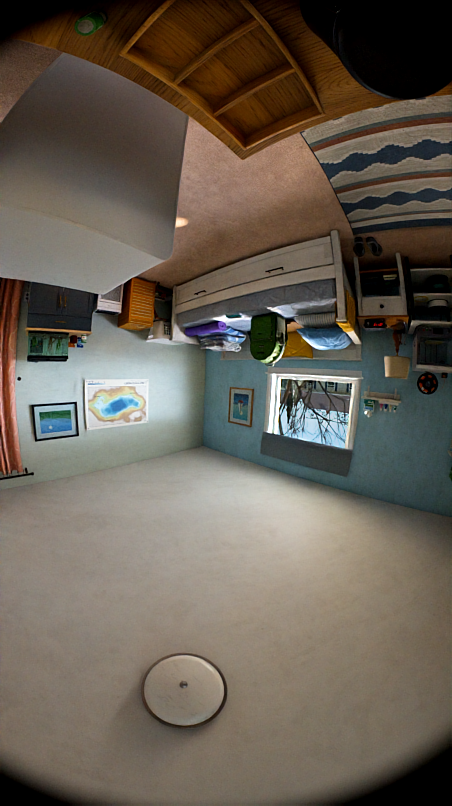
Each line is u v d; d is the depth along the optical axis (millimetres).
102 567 1150
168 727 294
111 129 281
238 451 3386
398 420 1786
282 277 1580
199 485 2464
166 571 1199
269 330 1875
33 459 2037
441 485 1420
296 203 1014
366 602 810
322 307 1565
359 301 1533
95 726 237
